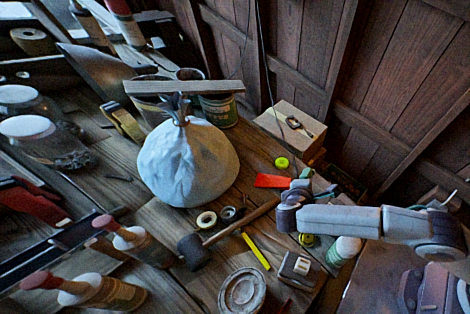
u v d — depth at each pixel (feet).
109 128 3.002
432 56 3.280
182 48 5.232
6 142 2.695
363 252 2.757
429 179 4.509
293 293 2.332
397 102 3.953
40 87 3.043
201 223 2.479
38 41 3.160
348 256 2.090
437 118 3.710
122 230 1.618
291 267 2.235
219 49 6.265
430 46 3.231
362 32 3.659
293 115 4.527
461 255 1.070
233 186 2.902
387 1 3.252
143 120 3.167
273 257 2.478
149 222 2.461
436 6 2.858
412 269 2.625
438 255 1.090
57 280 1.370
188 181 2.291
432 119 3.765
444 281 2.165
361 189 5.184
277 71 5.136
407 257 2.848
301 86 4.937
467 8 2.723
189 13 6.156
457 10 2.775
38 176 2.504
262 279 1.985
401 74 3.652
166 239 2.397
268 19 4.664
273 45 4.968
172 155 2.244
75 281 1.489
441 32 3.085
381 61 3.725
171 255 2.228
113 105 2.546
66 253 1.791
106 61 2.820
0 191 1.965
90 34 3.178
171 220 2.505
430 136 3.635
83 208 2.445
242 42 5.308
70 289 1.468
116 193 2.572
